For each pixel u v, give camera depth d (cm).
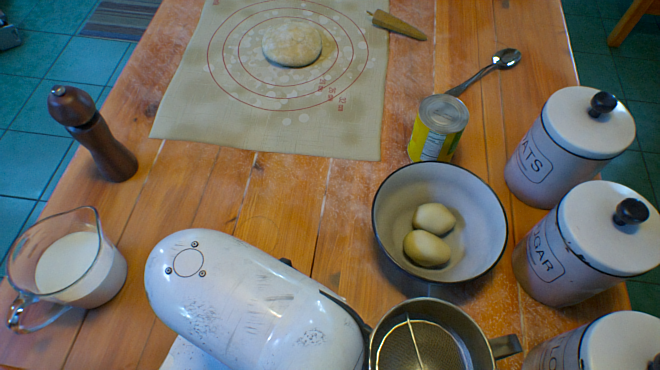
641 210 42.5
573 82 79.2
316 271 58.4
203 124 71.3
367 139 70.6
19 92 191.2
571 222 45.5
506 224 54.0
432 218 58.6
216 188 64.9
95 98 190.7
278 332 25.3
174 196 63.9
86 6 224.2
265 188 65.2
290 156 68.5
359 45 82.7
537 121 57.1
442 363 48.1
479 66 80.8
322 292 28.0
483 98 76.4
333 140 70.3
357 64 79.9
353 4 89.4
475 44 84.0
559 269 49.1
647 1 195.4
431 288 57.6
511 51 82.2
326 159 68.4
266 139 70.0
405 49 82.6
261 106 73.7
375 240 61.1
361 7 89.0
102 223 61.3
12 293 55.6
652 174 177.5
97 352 52.1
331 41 83.1
